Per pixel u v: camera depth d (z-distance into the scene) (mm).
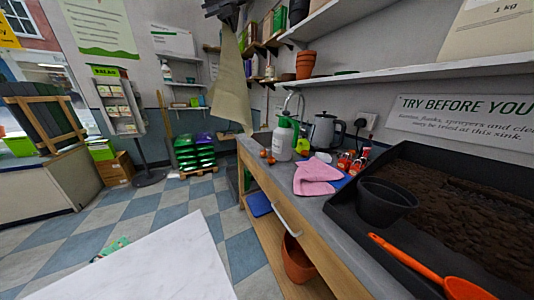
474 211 276
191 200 1427
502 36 272
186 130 2036
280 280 692
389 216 280
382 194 344
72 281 185
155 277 192
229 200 1445
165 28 1384
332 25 708
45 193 1090
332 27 728
